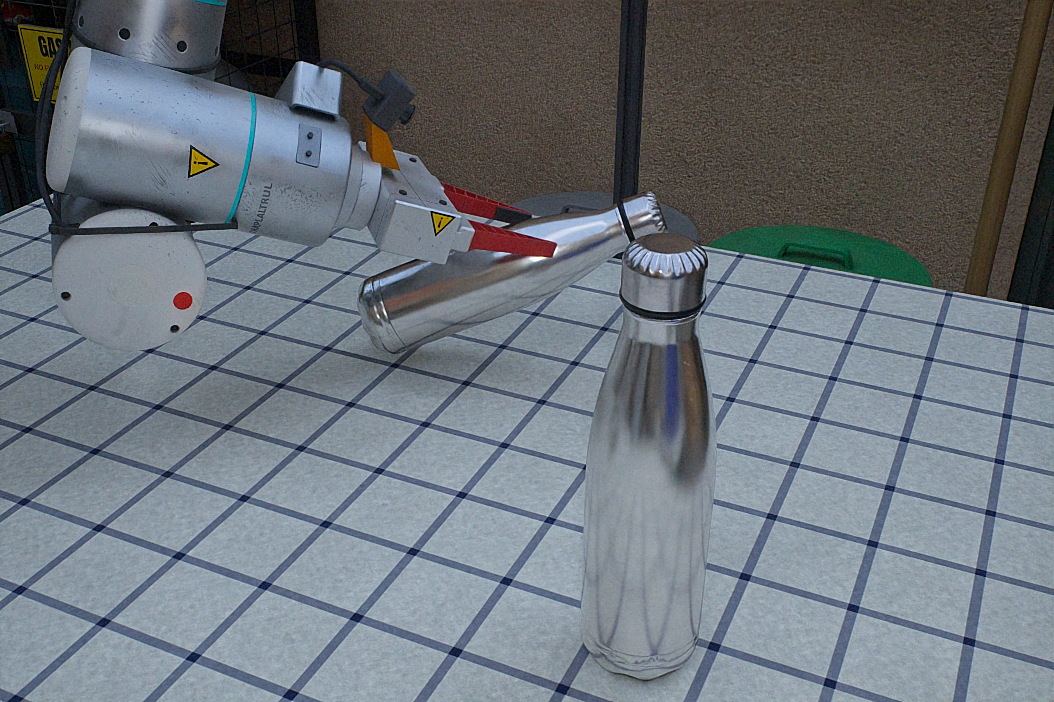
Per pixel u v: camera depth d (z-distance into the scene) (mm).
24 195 2094
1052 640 670
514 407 895
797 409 895
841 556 737
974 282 1623
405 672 646
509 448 845
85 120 704
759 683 639
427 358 964
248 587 708
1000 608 694
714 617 686
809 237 1827
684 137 1964
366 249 1161
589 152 2055
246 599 699
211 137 739
